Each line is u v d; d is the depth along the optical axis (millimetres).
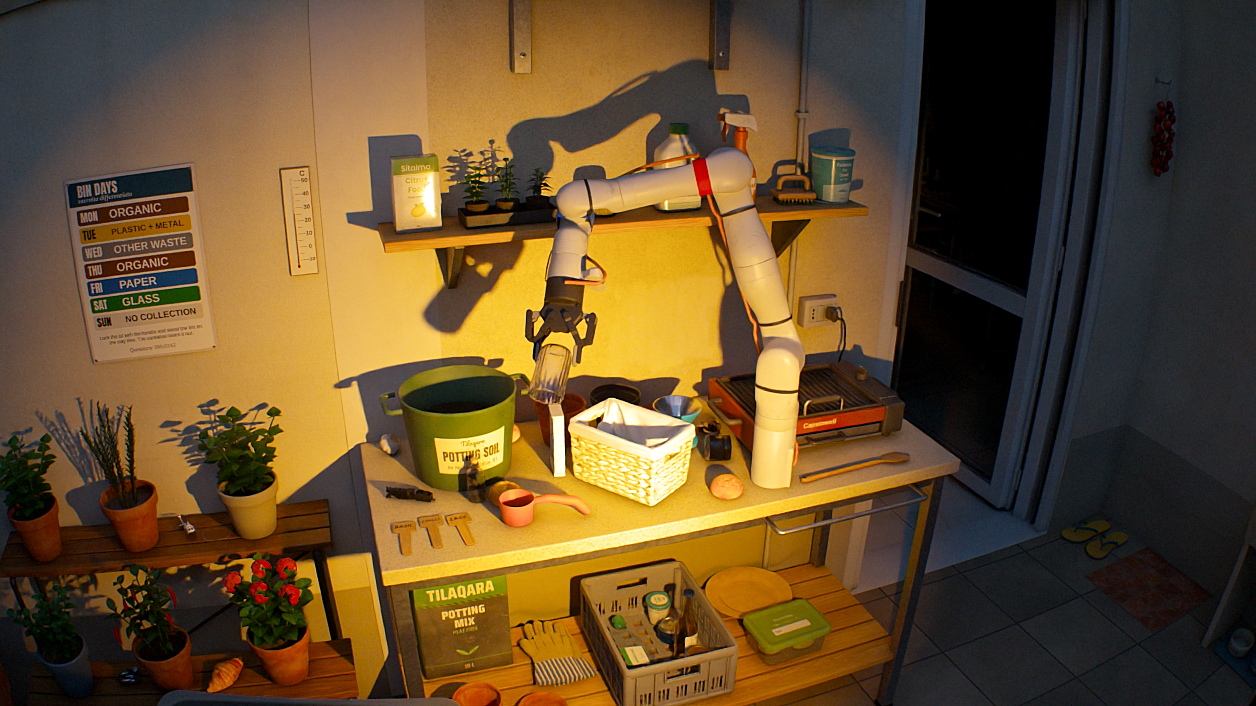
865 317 2463
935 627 2680
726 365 2360
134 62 1603
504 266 2054
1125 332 2921
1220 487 2640
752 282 1768
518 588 2396
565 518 1789
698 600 2305
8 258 1631
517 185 1995
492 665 2224
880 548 3119
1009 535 3154
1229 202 2498
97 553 1787
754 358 2382
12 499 1616
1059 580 2867
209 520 1965
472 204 1857
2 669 1684
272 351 1934
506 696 2128
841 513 2709
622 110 2013
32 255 1653
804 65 2100
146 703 1695
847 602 2492
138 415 1869
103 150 1643
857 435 2085
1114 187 2662
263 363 1936
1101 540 3008
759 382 1831
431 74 1839
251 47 1686
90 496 1886
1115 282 2807
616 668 2071
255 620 1742
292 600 1724
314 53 1738
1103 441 3098
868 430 2084
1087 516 3240
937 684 2424
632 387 2163
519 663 2251
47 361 1744
